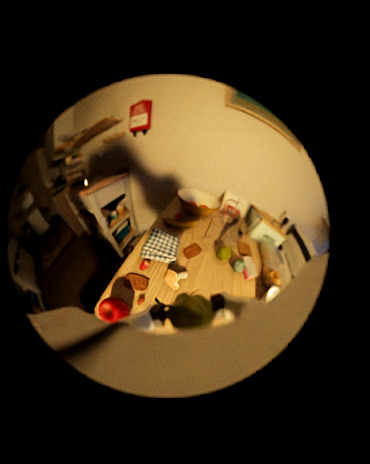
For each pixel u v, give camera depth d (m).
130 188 0.784
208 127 0.245
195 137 0.324
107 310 0.133
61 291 0.549
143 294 0.216
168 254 0.283
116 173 0.591
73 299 0.562
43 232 1.005
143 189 0.746
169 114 0.233
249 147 0.223
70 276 0.734
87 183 0.412
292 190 0.183
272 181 0.266
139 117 0.251
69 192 0.470
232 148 0.284
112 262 0.997
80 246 1.069
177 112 0.213
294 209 0.233
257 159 0.244
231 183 0.442
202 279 0.255
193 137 0.328
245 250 0.331
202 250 0.327
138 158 0.537
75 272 0.794
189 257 0.298
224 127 0.206
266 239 0.337
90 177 0.644
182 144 0.384
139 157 0.529
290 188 0.189
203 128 0.261
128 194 0.791
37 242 0.838
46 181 0.660
